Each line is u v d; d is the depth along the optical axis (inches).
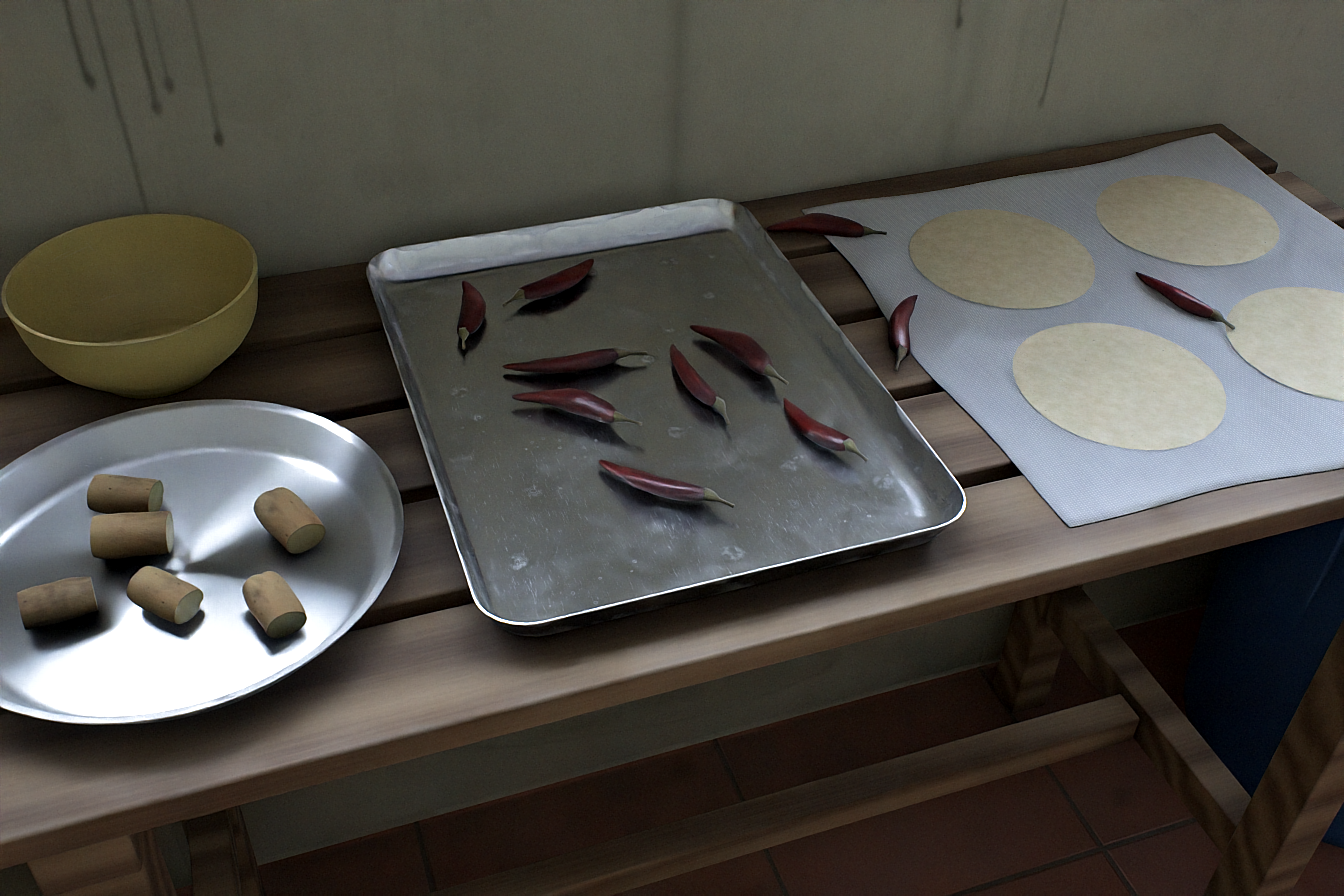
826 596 25.40
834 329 30.74
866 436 28.97
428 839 49.17
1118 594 56.21
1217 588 50.89
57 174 30.45
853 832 49.85
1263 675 47.97
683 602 25.19
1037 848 49.56
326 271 33.43
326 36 30.51
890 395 28.76
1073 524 27.04
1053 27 37.11
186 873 47.16
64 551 25.78
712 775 51.61
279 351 30.86
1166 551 27.01
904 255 34.62
